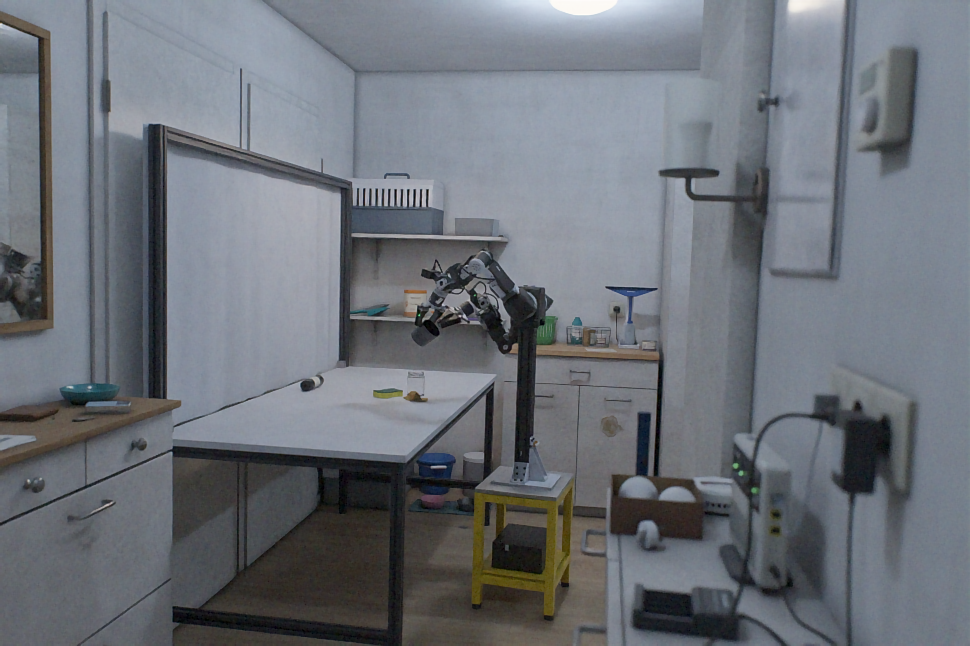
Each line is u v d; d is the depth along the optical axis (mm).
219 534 3194
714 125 1357
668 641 847
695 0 3277
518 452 3210
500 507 3424
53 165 2198
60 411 2083
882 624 760
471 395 3440
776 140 1279
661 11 3432
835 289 961
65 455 1836
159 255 2453
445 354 4772
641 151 4521
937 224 671
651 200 4532
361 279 4816
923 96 713
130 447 2089
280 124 3617
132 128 2502
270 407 3039
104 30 2366
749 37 1414
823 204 983
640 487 1234
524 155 4620
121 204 2462
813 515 1017
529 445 3186
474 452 4725
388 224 4430
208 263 2838
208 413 2877
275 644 2803
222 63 3088
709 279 1735
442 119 4675
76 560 1890
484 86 4626
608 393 4217
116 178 2431
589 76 4534
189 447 2493
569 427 4260
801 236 1087
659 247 4544
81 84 2300
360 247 4803
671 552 1109
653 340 4361
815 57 1052
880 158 820
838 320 944
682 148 1354
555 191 4608
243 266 3109
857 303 875
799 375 1119
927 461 672
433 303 3138
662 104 4486
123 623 2091
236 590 3240
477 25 3719
